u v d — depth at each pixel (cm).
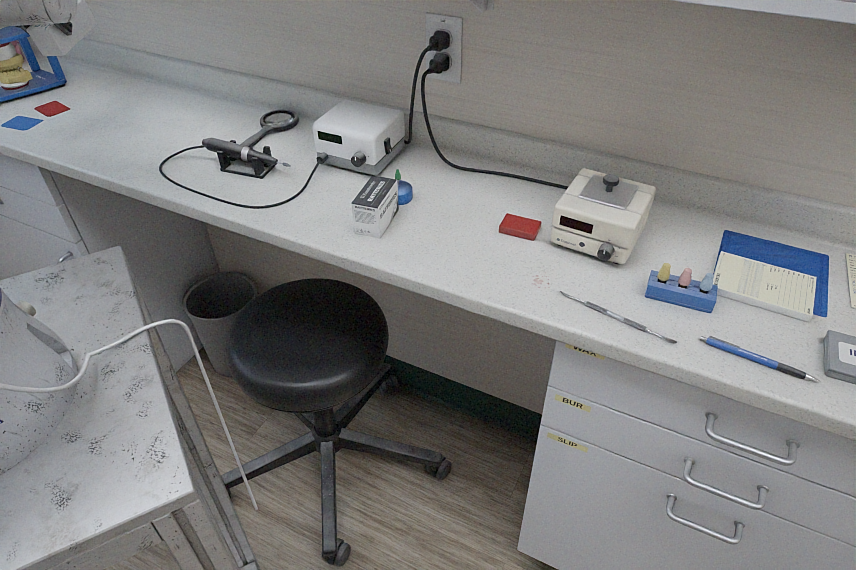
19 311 56.2
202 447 98.9
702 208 102.0
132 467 52.7
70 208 135.4
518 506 149.2
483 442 162.9
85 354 62.5
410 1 105.6
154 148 121.0
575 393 92.6
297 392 115.6
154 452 53.8
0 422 51.2
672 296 85.1
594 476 102.8
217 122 129.0
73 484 51.5
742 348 79.7
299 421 168.6
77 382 59.8
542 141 109.1
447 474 155.2
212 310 181.4
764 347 79.8
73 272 72.3
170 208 109.1
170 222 162.9
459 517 147.2
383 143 109.6
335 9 113.4
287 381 116.2
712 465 88.4
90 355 60.8
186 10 130.1
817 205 93.5
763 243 96.0
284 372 117.5
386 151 110.4
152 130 126.7
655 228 99.4
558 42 98.3
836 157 89.8
